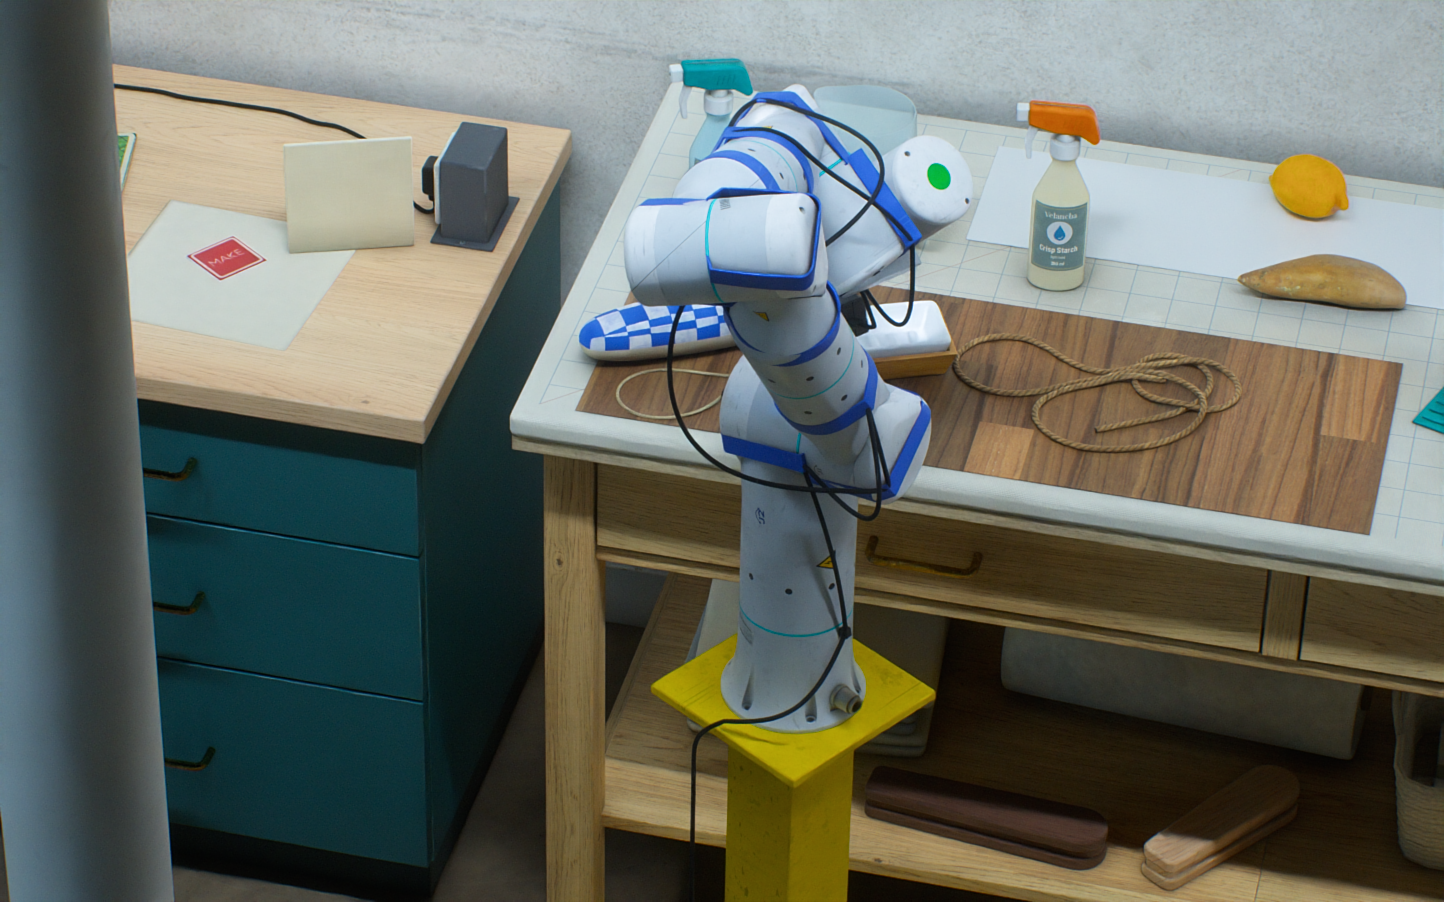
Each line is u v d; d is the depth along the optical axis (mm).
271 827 5446
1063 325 4993
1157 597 4814
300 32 5569
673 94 5398
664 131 5326
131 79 5598
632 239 4135
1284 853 5207
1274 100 5282
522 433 4841
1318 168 5149
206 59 5629
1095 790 5296
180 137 5485
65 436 2616
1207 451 4795
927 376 4904
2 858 5566
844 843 4844
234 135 5491
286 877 5546
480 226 5277
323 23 5553
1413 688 4806
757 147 4309
